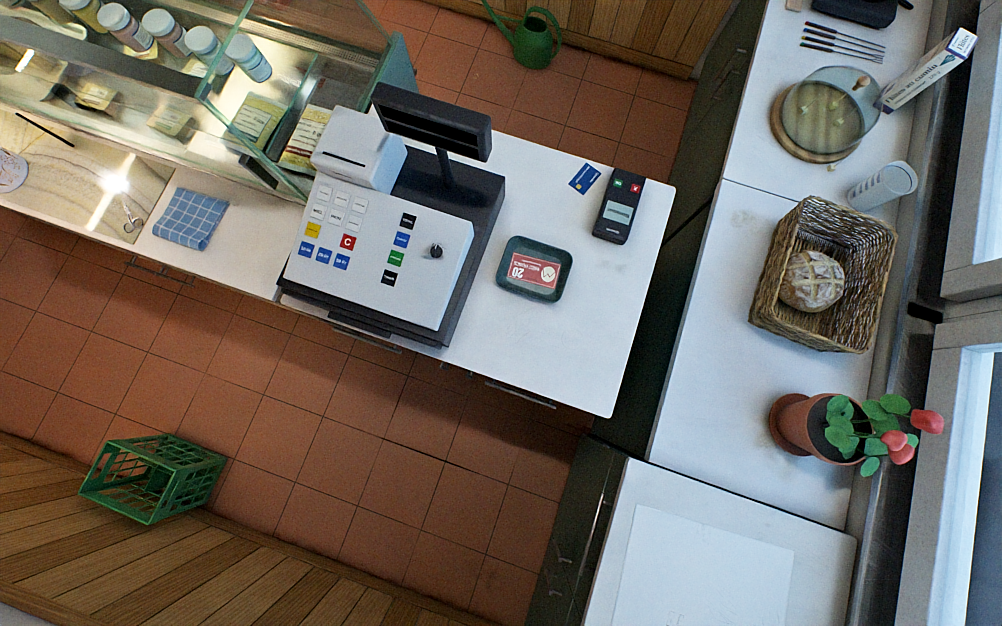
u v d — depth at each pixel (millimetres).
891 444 740
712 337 1092
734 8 1825
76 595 1137
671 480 983
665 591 935
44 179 1123
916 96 1243
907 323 1011
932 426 721
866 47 1271
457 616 1663
